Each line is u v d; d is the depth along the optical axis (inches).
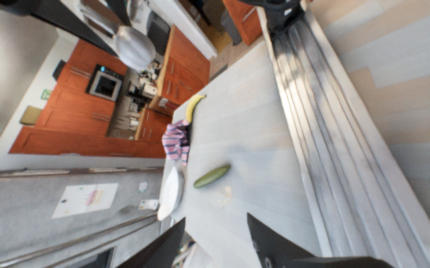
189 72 75.77
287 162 7.58
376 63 5.61
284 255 2.00
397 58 5.17
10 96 58.37
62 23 3.20
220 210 10.95
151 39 59.21
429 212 3.98
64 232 24.34
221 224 10.51
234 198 10.06
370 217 4.19
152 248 2.22
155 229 38.23
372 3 6.17
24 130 54.04
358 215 4.51
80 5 4.27
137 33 5.26
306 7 7.70
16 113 63.29
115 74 90.23
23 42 57.25
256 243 2.94
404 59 5.03
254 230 3.16
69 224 24.96
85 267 28.02
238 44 72.08
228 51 79.08
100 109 82.31
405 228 3.77
